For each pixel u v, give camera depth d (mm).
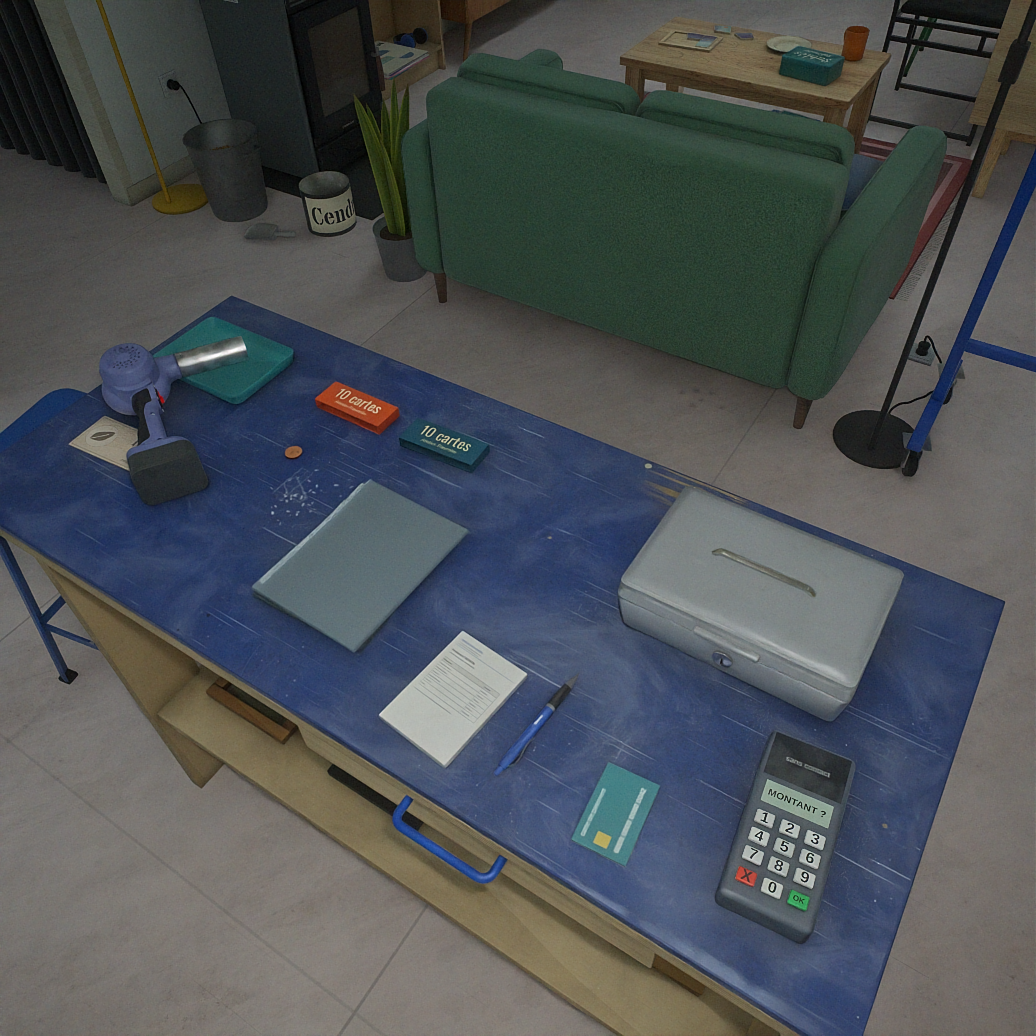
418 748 855
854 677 802
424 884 1372
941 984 1520
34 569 2237
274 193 3568
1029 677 1925
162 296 3078
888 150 3629
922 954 1553
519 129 2300
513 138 2327
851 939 724
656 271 2348
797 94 3060
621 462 1118
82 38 3111
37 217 3500
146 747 1883
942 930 1579
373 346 2836
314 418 1197
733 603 860
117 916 1645
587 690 893
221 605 983
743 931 731
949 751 834
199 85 3586
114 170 3427
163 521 1075
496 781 829
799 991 699
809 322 2192
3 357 2864
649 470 1106
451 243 2711
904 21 3490
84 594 1341
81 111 3292
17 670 2029
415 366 2757
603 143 2193
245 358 1245
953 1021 1481
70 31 3063
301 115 3330
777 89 3087
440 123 2431
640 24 4733
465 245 2681
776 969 710
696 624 864
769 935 728
